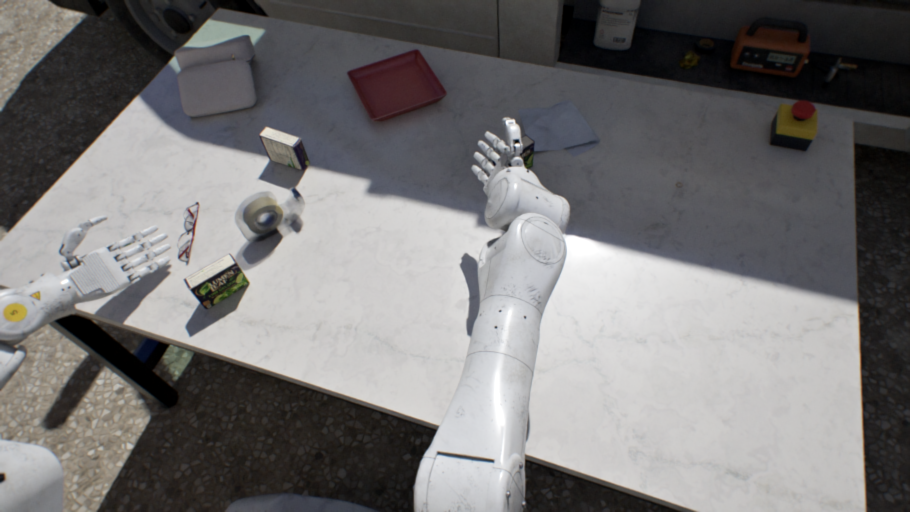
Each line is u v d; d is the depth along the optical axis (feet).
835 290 3.369
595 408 3.056
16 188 7.410
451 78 4.571
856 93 5.707
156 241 3.618
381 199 3.923
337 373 3.241
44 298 3.062
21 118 8.141
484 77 4.557
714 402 3.043
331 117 4.394
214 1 6.887
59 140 7.860
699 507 2.771
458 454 1.949
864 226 6.434
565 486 5.093
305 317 3.449
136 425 5.606
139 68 8.632
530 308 2.299
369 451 5.347
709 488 2.815
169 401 5.599
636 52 6.227
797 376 3.099
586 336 3.287
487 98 4.422
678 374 3.136
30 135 7.941
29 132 7.975
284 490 5.199
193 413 5.640
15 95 8.420
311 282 3.583
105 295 3.367
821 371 3.108
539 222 2.466
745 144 4.025
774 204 3.729
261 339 3.383
